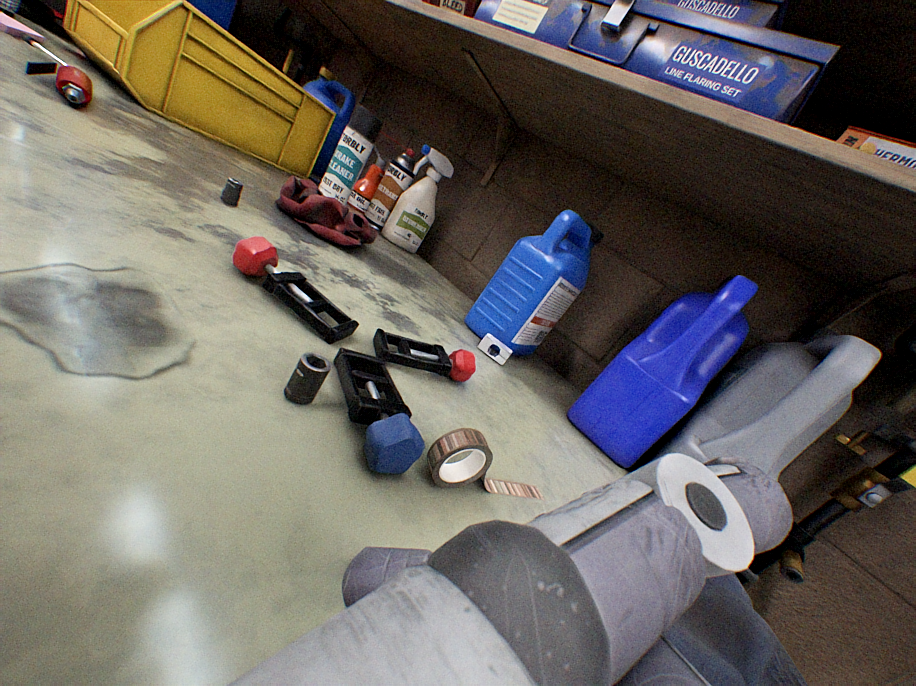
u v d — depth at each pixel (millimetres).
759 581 575
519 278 557
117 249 243
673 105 393
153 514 130
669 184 575
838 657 525
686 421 481
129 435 148
